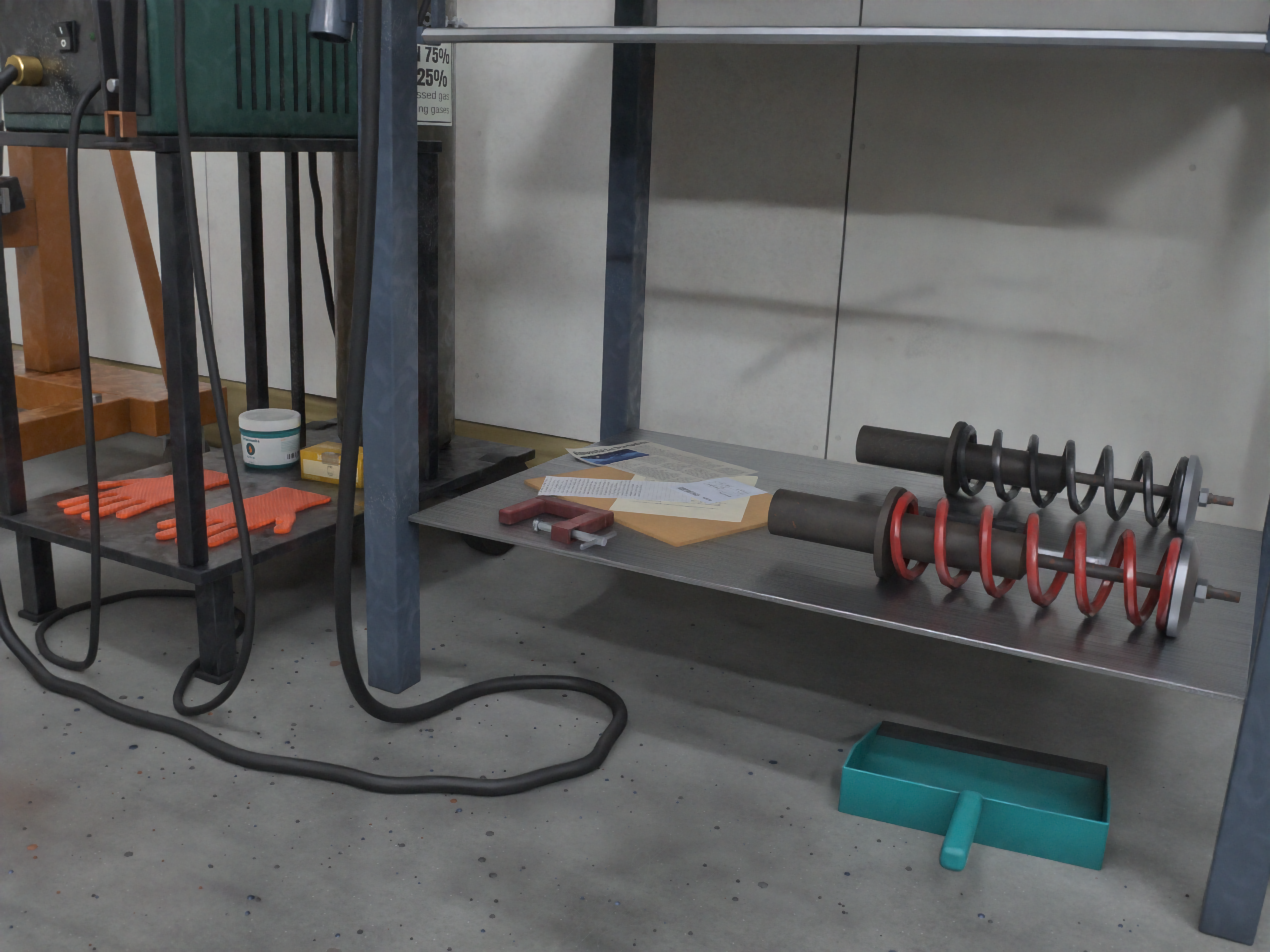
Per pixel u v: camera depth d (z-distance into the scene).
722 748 1.282
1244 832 0.961
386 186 1.223
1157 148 1.467
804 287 1.722
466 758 1.239
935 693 1.430
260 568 1.740
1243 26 1.393
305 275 2.155
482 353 2.010
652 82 1.660
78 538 1.399
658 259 1.820
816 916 1.006
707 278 1.790
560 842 1.099
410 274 1.270
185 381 1.272
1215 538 1.369
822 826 1.141
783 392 1.772
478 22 1.877
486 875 1.044
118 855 1.044
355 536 1.893
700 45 1.715
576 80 1.819
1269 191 1.418
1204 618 1.127
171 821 1.101
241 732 1.270
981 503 1.469
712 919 0.997
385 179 1.222
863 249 1.670
